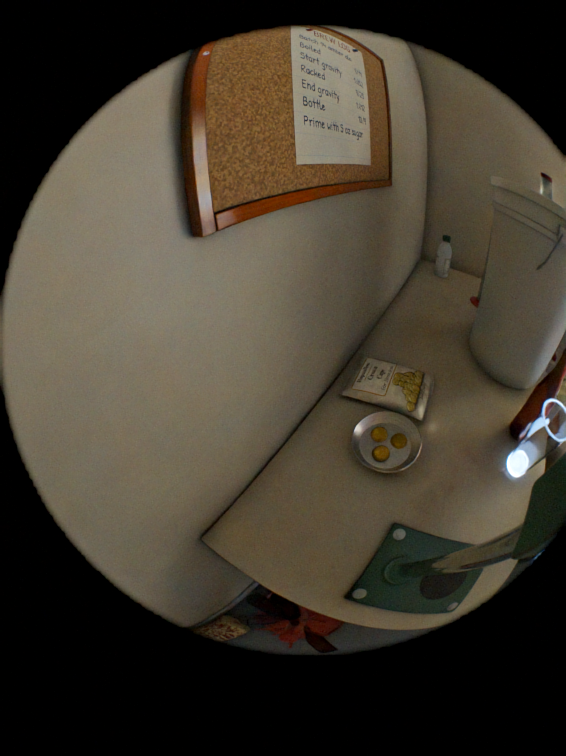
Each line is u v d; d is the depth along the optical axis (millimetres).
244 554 273
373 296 618
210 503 299
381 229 532
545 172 448
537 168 472
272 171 203
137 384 171
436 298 804
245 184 185
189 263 184
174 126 112
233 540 291
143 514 188
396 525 296
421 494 339
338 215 356
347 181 321
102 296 126
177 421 219
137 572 160
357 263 471
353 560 265
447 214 909
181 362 208
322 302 401
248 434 336
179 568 252
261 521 322
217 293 221
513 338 429
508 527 233
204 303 212
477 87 347
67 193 68
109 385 147
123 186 107
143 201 127
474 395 485
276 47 102
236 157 164
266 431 377
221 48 64
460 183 787
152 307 167
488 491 310
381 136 363
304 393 451
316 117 212
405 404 459
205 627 315
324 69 171
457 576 189
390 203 537
